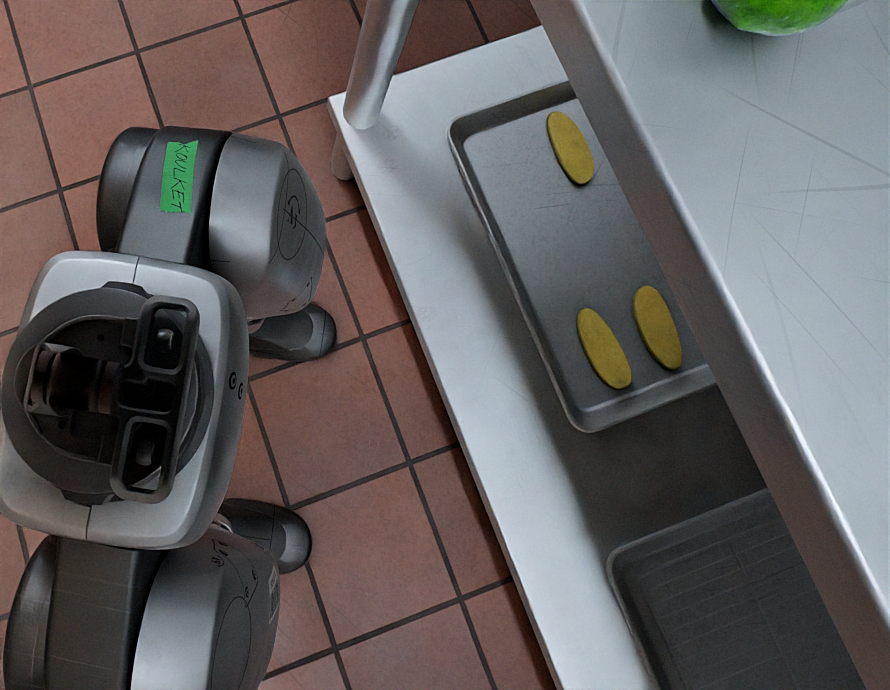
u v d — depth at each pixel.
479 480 0.939
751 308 0.344
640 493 0.931
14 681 0.491
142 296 0.452
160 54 1.347
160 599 0.491
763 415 0.344
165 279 0.484
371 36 0.825
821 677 0.877
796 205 0.356
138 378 0.409
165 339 0.416
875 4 0.382
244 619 0.527
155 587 0.495
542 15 0.416
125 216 0.547
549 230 1.015
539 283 0.997
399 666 1.095
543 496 0.931
